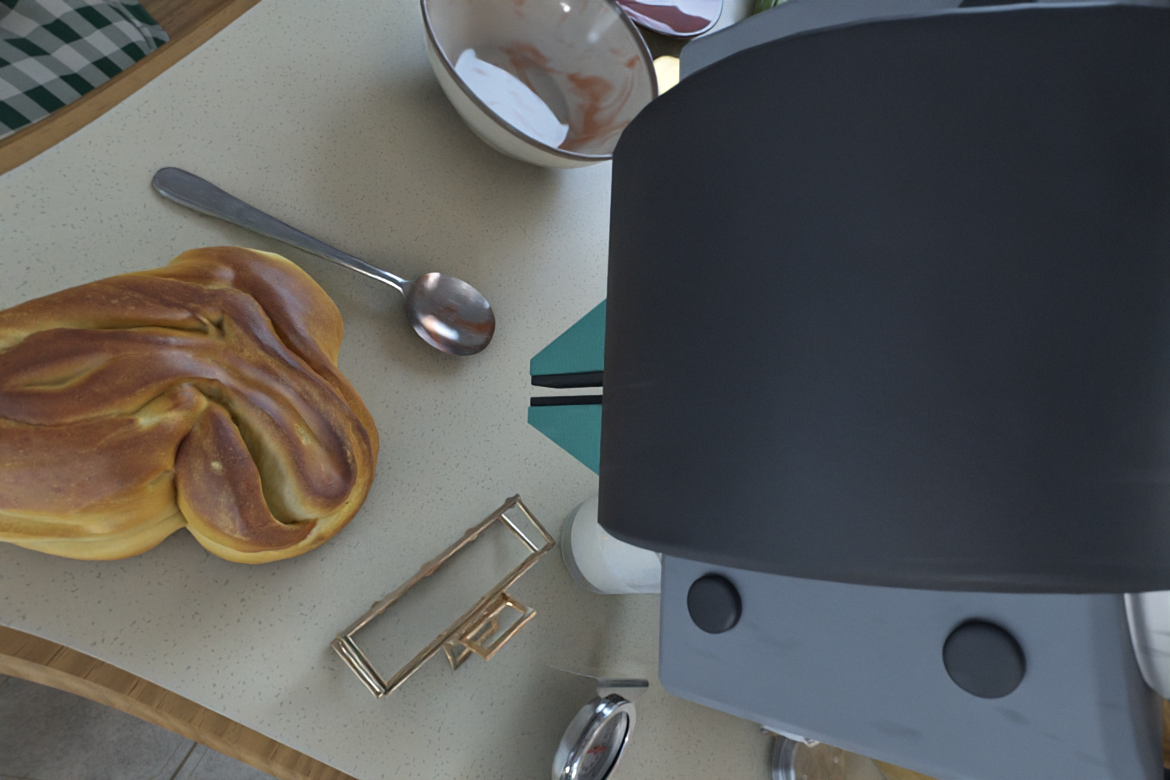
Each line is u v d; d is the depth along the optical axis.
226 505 0.248
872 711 0.062
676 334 0.053
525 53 0.444
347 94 0.380
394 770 0.289
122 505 0.235
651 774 0.350
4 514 0.227
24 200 0.284
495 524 0.347
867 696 0.062
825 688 0.065
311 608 0.292
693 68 0.081
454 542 0.333
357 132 0.376
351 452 0.283
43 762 0.787
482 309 0.373
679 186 0.054
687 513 0.051
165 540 0.272
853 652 0.063
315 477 0.270
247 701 0.270
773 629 0.069
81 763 0.799
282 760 0.270
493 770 0.310
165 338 0.251
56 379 0.232
